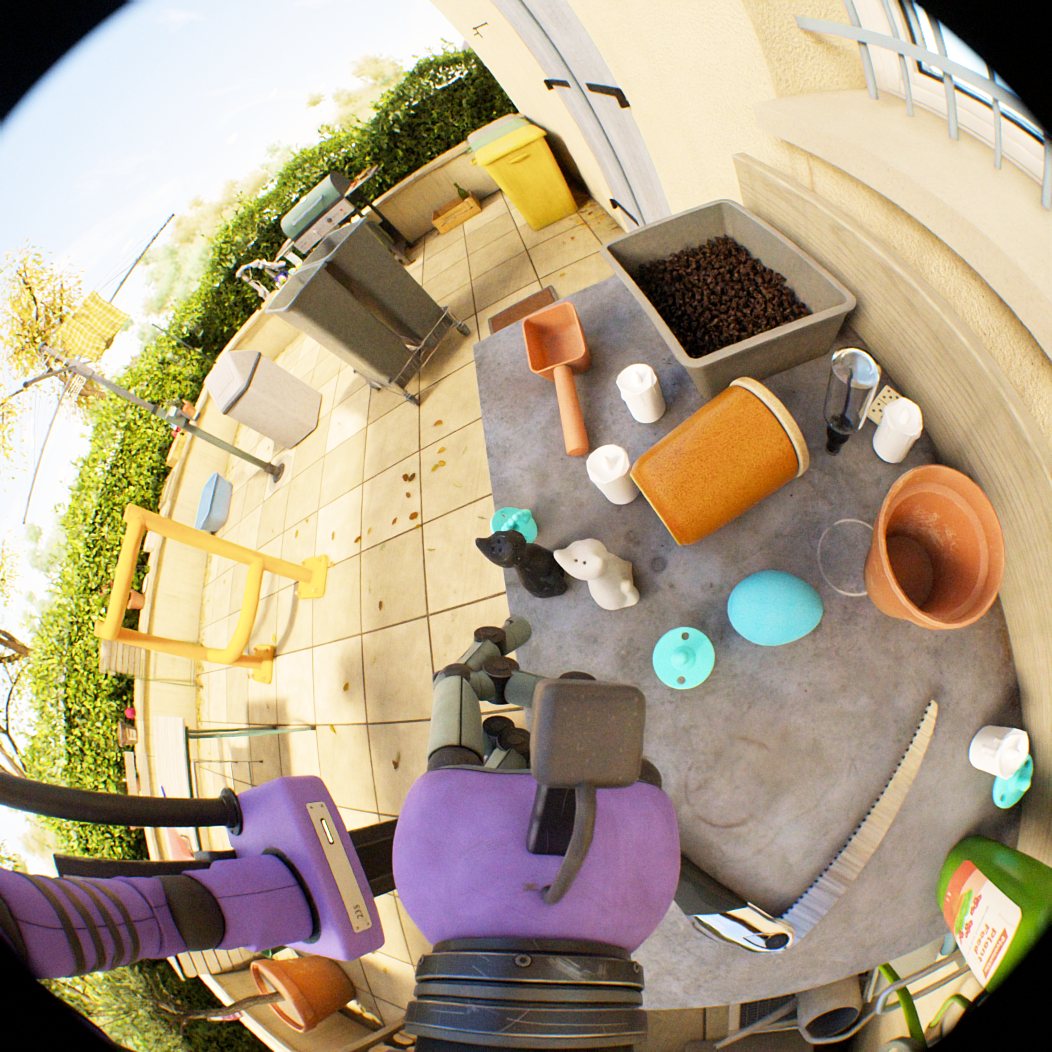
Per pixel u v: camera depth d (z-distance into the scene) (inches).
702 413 11.59
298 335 148.39
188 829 35.40
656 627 13.60
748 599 10.41
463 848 3.28
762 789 9.86
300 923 11.55
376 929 13.26
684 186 27.53
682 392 15.94
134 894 5.64
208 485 125.39
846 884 6.40
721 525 11.86
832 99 6.57
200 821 15.10
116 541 103.04
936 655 8.10
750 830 9.47
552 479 17.75
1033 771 3.39
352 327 62.25
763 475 10.60
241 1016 24.74
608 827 3.44
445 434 72.96
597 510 16.21
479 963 2.04
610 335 18.87
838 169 8.98
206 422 134.81
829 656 10.27
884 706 8.67
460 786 3.93
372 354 67.95
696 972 7.57
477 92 82.00
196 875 10.26
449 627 58.72
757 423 10.27
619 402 17.33
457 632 57.75
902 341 9.32
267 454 116.77
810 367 13.25
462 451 69.20
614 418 17.20
